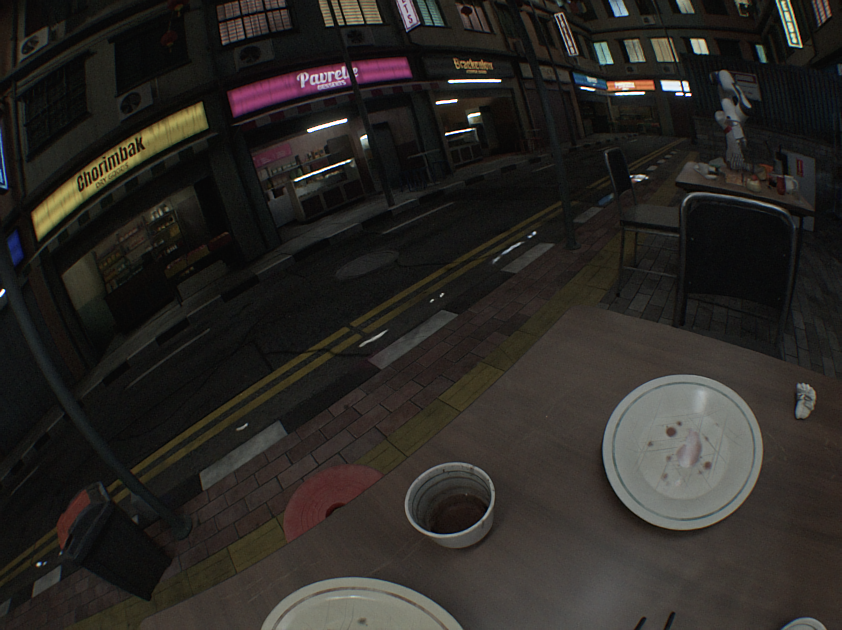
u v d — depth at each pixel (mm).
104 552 487
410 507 222
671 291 1628
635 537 177
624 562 162
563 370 376
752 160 2415
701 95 2604
